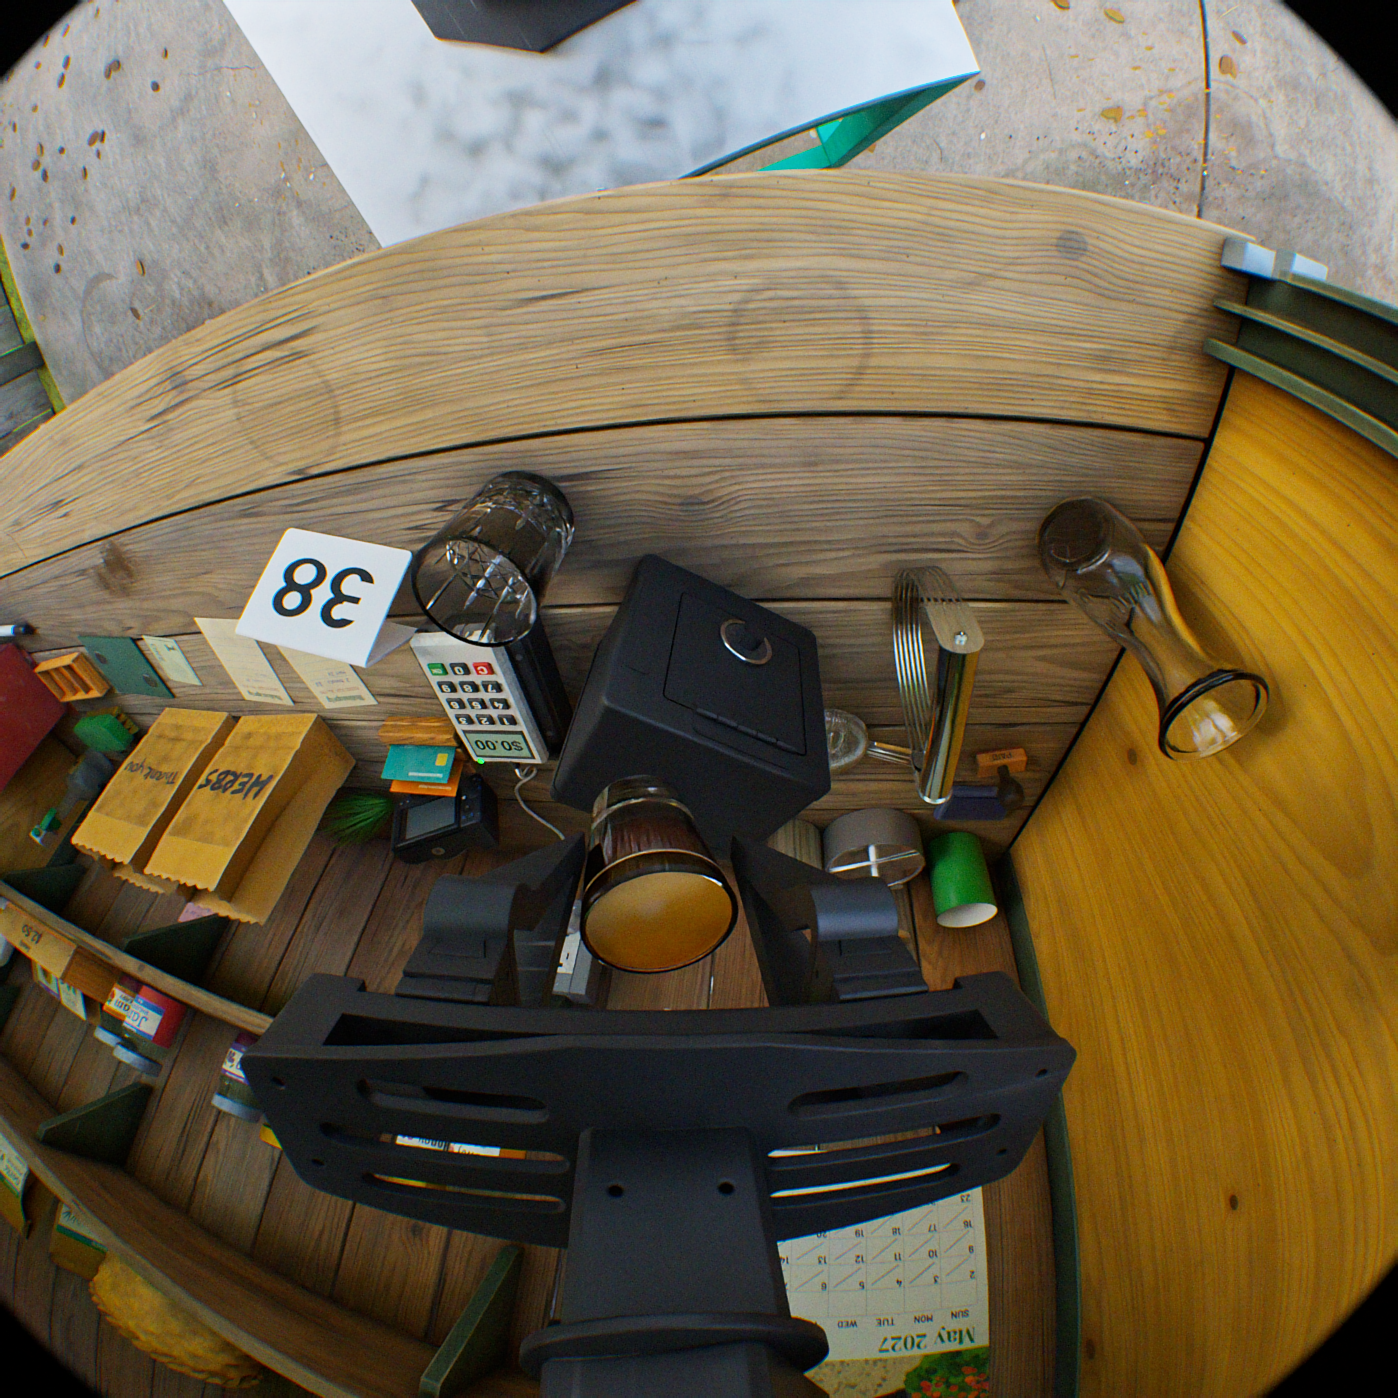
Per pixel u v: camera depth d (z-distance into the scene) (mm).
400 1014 86
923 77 242
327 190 787
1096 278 225
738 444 334
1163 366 248
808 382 300
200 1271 271
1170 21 361
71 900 732
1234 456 251
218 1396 212
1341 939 166
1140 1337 183
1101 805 432
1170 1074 279
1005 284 241
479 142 300
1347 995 153
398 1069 69
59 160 562
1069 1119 395
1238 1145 193
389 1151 75
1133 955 357
